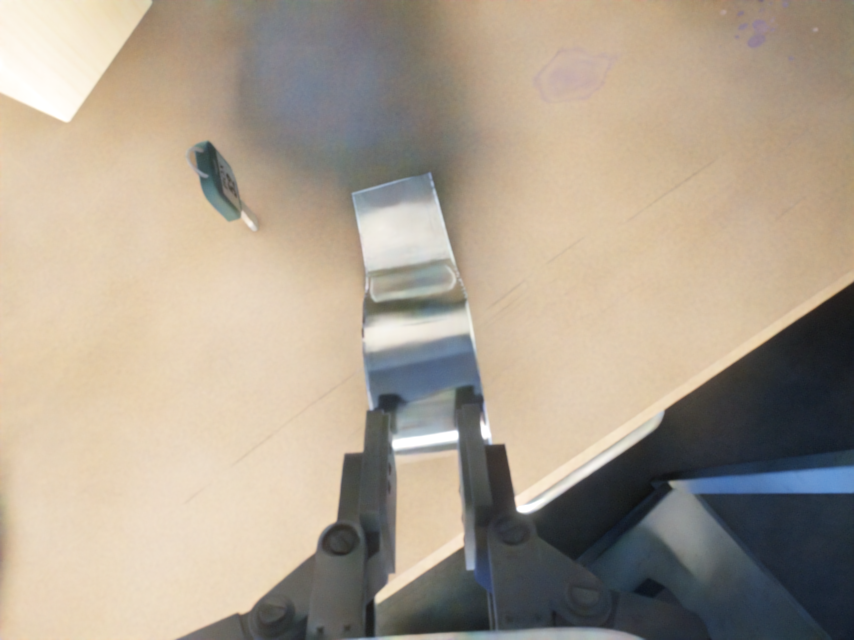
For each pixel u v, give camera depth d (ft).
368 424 0.606
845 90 0.942
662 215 0.914
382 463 0.569
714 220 0.905
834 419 3.604
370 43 1.041
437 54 1.023
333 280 0.932
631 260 0.900
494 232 0.930
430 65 1.019
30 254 0.990
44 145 1.044
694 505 3.091
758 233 0.894
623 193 0.929
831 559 3.411
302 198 0.974
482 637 0.416
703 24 0.994
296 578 0.503
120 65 1.074
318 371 0.897
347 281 0.930
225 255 0.959
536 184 0.945
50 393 0.924
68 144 1.040
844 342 3.715
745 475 2.212
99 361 0.930
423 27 1.040
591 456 0.842
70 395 0.920
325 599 0.467
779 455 3.578
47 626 0.835
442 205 0.950
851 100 0.937
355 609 0.460
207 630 0.478
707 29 0.991
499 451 0.604
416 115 0.996
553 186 0.942
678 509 3.093
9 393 0.929
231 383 0.903
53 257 0.985
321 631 0.450
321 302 0.925
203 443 0.883
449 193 0.954
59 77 0.998
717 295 0.875
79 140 1.040
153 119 1.038
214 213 0.981
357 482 0.581
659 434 3.667
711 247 0.895
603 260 0.904
